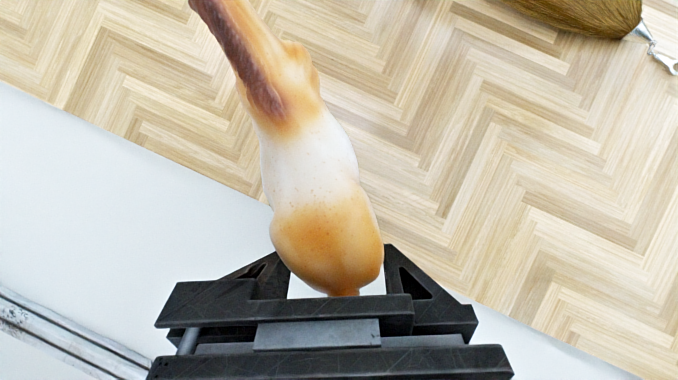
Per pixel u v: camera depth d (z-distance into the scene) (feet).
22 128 0.821
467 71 0.778
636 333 0.762
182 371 0.254
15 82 0.815
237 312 0.298
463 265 0.776
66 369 0.814
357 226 0.380
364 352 0.257
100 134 0.814
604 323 0.765
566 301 0.768
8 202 0.821
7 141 0.822
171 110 0.802
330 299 0.302
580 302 0.767
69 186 0.816
